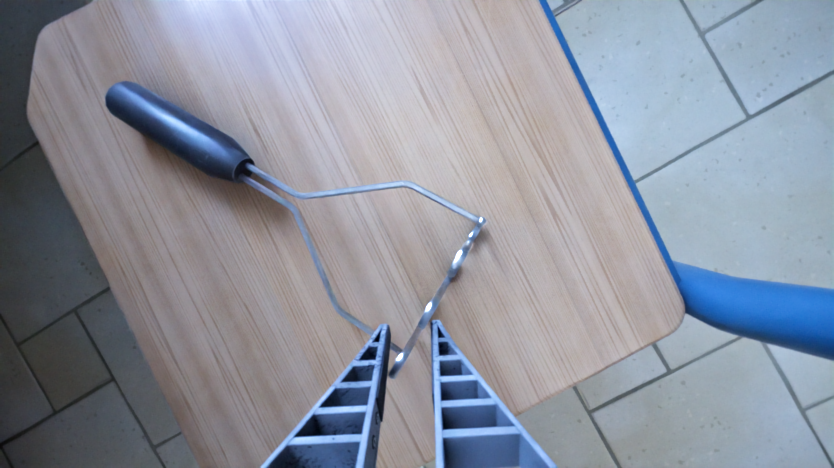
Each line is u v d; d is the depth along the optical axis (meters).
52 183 0.770
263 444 0.260
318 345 0.253
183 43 0.251
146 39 0.253
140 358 0.772
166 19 0.251
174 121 0.222
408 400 0.249
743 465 0.672
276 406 0.258
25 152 0.774
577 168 0.232
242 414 0.260
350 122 0.243
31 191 0.775
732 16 0.638
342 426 0.148
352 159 0.244
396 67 0.239
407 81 0.239
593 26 0.658
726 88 0.643
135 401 0.778
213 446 0.264
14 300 0.792
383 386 0.165
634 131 0.661
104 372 0.781
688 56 0.646
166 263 0.260
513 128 0.234
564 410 0.697
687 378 0.674
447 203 0.203
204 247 0.257
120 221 0.262
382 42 0.239
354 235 0.247
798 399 0.659
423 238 0.243
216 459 0.264
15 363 0.800
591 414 0.694
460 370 0.169
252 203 0.252
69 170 0.263
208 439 0.264
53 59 0.260
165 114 0.224
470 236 0.235
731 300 0.207
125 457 0.786
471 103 0.236
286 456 0.133
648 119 0.658
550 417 0.700
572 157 0.232
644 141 0.660
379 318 0.248
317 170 0.247
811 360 0.653
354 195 0.245
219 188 0.254
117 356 0.776
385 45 0.239
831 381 0.651
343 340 0.251
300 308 0.253
